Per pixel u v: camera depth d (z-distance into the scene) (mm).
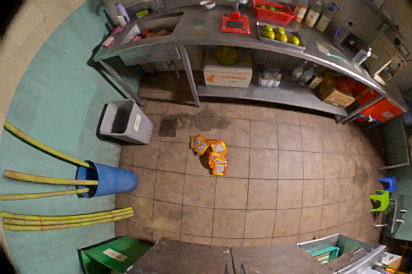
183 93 1499
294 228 1119
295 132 1374
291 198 1202
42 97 368
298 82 1284
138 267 488
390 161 1168
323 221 1114
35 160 350
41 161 399
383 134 1369
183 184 1251
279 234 1111
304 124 1399
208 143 1255
